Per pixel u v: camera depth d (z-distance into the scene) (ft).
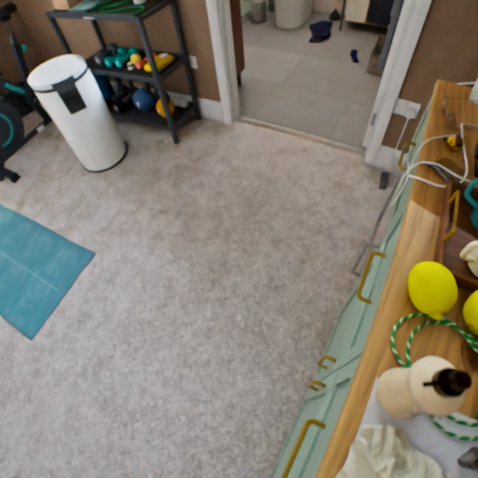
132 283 5.126
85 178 6.617
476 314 1.375
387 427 1.266
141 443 3.824
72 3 5.149
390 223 2.687
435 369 1.023
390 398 1.235
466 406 1.310
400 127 5.143
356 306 2.949
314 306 4.670
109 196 6.242
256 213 5.681
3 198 6.570
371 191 5.756
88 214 6.034
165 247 5.453
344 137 6.620
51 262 5.477
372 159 5.961
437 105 2.508
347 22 9.969
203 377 4.246
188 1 5.020
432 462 1.130
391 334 1.519
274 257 5.174
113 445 3.825
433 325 1.531
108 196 6.245
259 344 4.438
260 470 3.568
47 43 7.683
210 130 7.082
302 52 8.880
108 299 5.001
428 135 2.303
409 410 1.160
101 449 3.803
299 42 9.272
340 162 6.217
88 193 6.353
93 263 5.401
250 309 4.733
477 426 1.247
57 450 3.815
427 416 1.306
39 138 7.686
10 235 5.930
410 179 2.578
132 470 3.652
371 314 1.991
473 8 3.293
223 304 4.811
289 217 5.577
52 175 6.801
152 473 3.623
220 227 5.581
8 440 3.904
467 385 0.871
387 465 1.140
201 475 3.583
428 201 1.958
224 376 4.233
